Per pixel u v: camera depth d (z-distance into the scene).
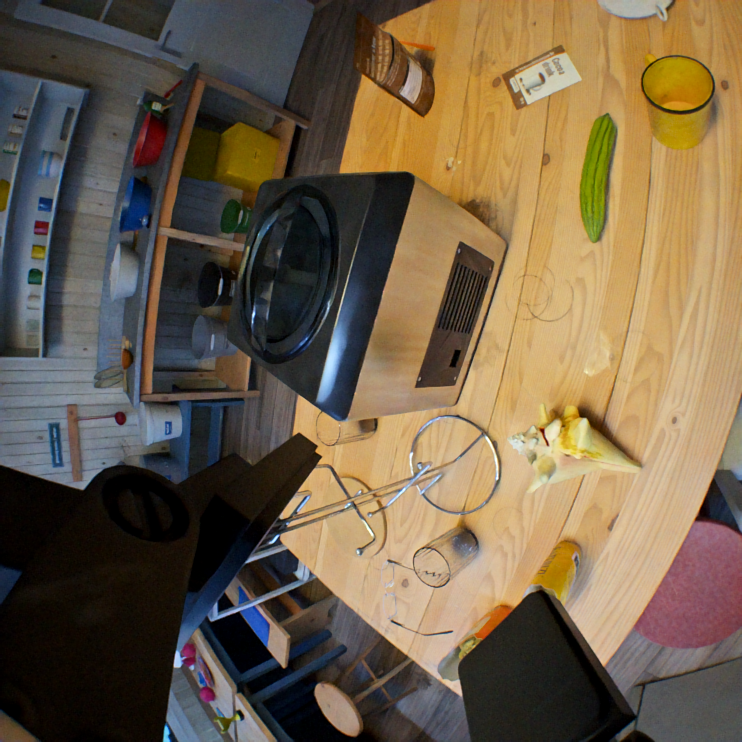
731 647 0.613
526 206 0.463
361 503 0.411
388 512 0.651
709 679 0.594
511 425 0.490
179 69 1.778
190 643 1.713
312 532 0.816
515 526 0.479
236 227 2.108
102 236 1.850
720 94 0.252
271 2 1.857
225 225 2.141
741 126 0.244
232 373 2.450
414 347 0.412
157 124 1.516
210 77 1.523
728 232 0.281
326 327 0.351
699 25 0.240
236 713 1.299
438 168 0.564
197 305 2.467
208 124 2.078
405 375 0.420
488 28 0.467
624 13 0.303
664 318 0.346
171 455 2.545
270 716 1.297
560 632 0.055
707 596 0.450
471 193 0.524
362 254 0.325
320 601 1.828
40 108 1.289
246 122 2.262
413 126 0.597
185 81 1.471
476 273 0.448
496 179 0.492
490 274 0.473
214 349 2.231
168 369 2.436
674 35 0.269
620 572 0.369
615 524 0.381
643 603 0.341
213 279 2.088
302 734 1.703
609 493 0.390
